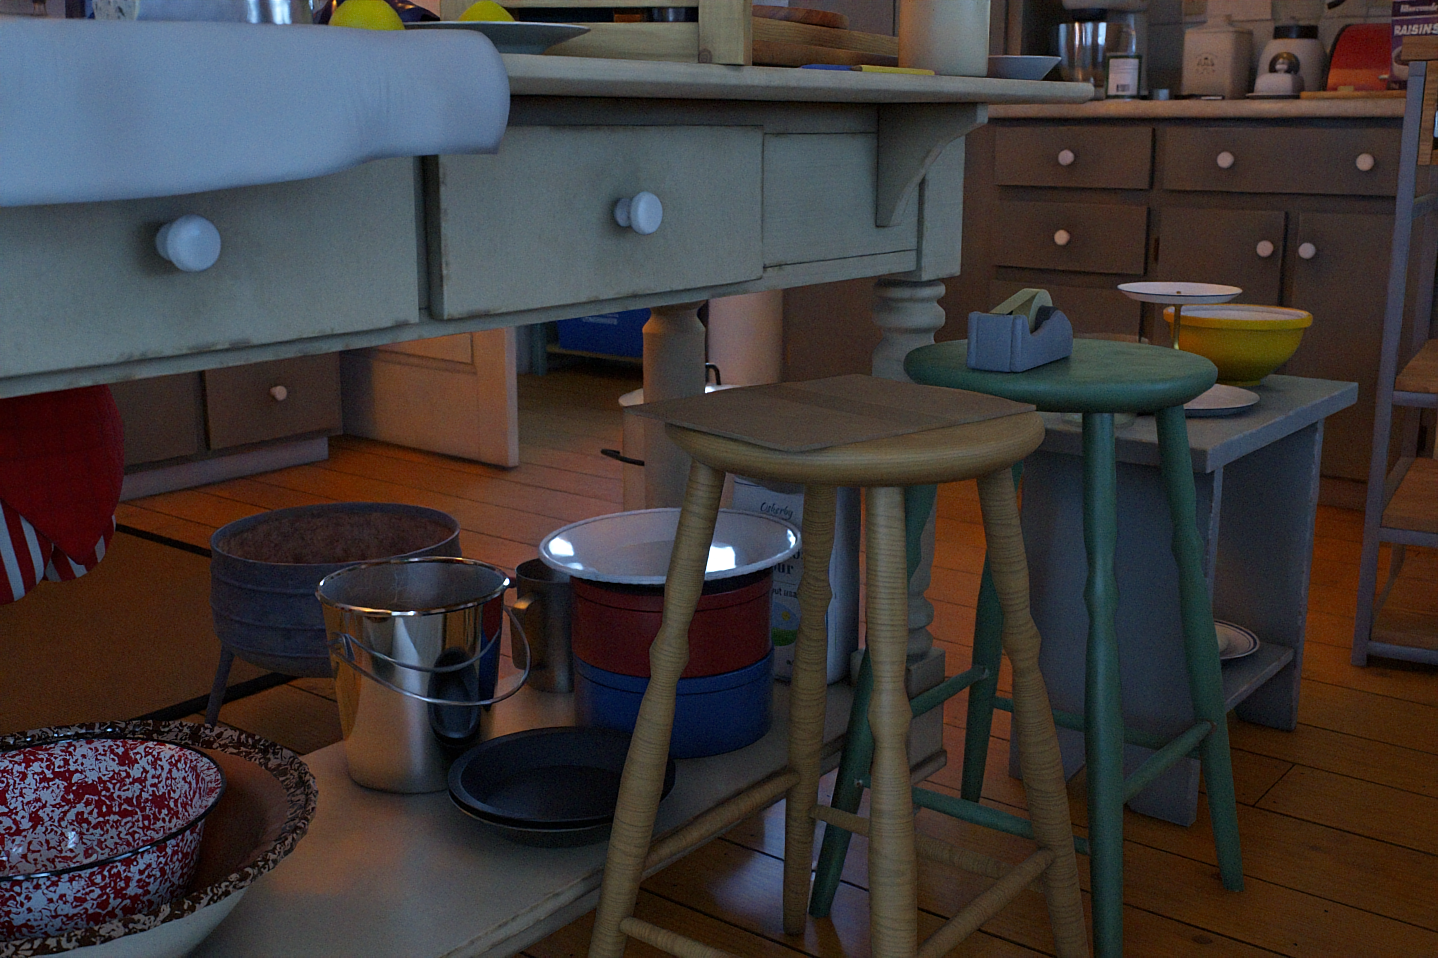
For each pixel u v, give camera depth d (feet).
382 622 4.851
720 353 15.849
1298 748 7.084
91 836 4.293
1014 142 12.393
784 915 5.431
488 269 3.784
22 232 2.843
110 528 4.684
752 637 5.371
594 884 4.539
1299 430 6.999
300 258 3.340
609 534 5.757
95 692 7.697
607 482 12.313
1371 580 8.038
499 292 3.824
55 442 4.490
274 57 2.700
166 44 2.548
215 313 3.191
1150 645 6.245
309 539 7.659
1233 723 7.379
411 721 4.959
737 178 4.523
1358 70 11.620
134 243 3.024
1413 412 9.229
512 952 4.428
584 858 4.607
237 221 3.202
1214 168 11.438
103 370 3.077
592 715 5.426
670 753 5.315
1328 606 9.180
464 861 4.587
